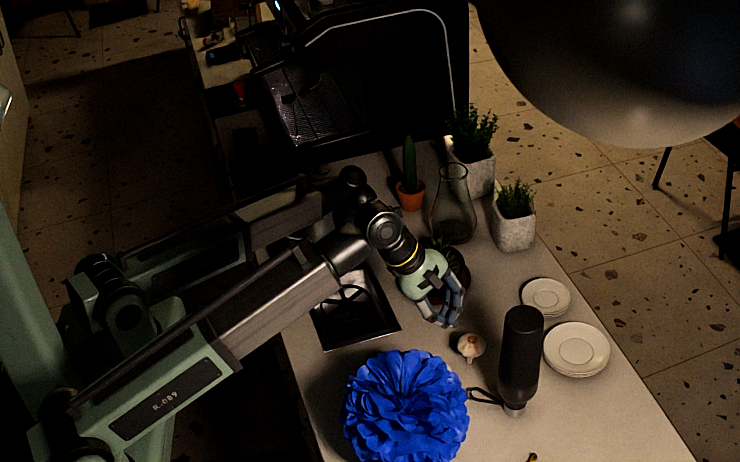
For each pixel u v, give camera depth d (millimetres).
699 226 3297
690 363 2718
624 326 2892
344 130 2158
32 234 3587
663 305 2955
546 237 3315
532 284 1802
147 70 4785
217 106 2556
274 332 1200
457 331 1740
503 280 1852
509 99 4193
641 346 2807
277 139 2383
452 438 1355
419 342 1724
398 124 2129
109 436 1138
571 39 613
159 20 5389
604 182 3582
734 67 593
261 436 2636
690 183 3537
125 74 4776
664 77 599
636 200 3465
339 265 1192
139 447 1306
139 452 1297
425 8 1931
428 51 2014
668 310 2932
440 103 2128
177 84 4597
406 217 2055
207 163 3918
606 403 1550
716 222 3309
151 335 1429
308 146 2090
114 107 4458
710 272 3071
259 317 1166
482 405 1578
